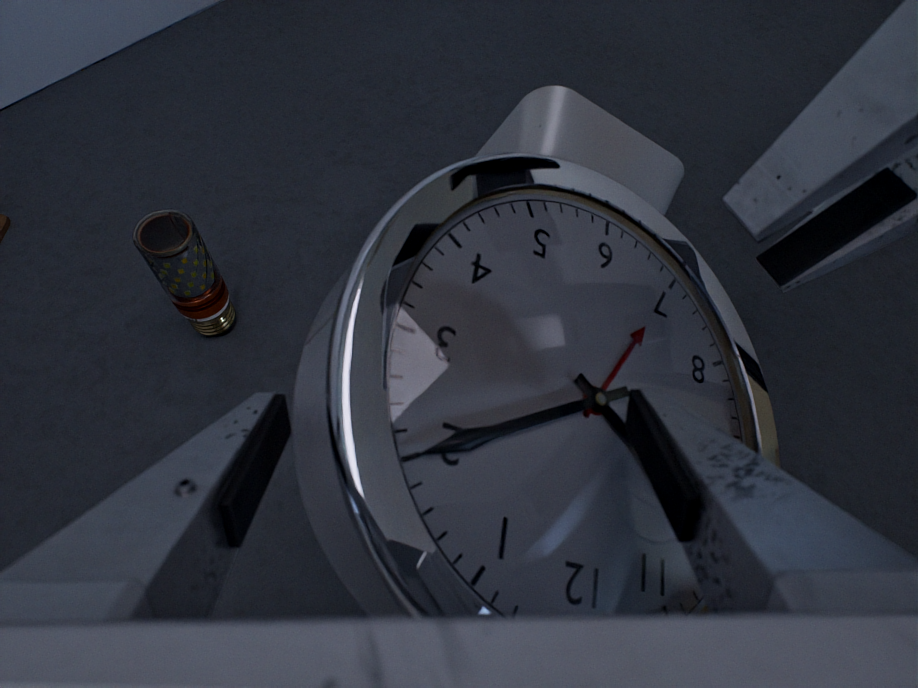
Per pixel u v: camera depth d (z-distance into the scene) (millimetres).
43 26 416
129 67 459
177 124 432
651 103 479
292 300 365
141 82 451
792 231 140
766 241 414
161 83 452
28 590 63
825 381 362
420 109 457
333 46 487
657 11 542
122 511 80
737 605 76
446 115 456
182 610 76
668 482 94
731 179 442
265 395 114
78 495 300
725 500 81
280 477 312
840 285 400
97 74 452
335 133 438
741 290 392
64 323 347
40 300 354
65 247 373
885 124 91
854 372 367
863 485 331
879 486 331
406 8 519
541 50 503
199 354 343
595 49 508
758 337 375
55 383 329
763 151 460
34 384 328
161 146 421
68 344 341
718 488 83
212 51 474
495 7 529
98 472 307
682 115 474
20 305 351
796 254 136
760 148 461
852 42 539
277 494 307
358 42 492
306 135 435
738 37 531
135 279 365
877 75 92
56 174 402
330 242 389
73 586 64
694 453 92
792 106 488
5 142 413
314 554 294
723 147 459
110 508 81
